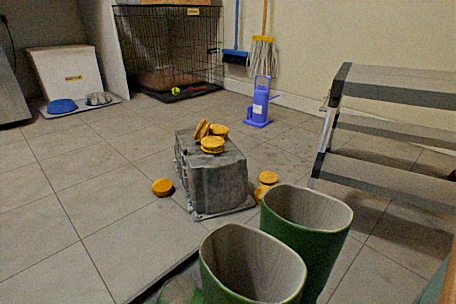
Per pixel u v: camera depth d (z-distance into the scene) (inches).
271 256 11.86
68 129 55.08
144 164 42.76
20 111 54.66
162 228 30.22
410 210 33.25
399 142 50.63
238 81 78.94
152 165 42.50
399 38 45.89
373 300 22.83
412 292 23.51
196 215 30.93
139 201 34.46
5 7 61.99
